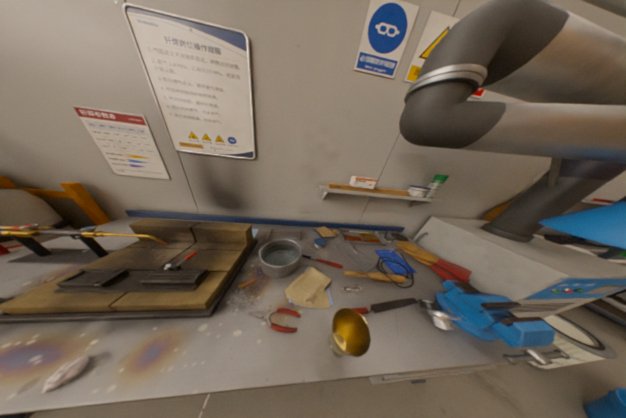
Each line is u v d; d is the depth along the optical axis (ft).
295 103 1.946
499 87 1.259
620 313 3.768
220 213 2.869
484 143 1.207
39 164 2.130
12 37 1.459
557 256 1.952
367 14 1.543
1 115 1.789
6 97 1.702
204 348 1.004
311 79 1.818
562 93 1.255
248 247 2.037
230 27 1.529
